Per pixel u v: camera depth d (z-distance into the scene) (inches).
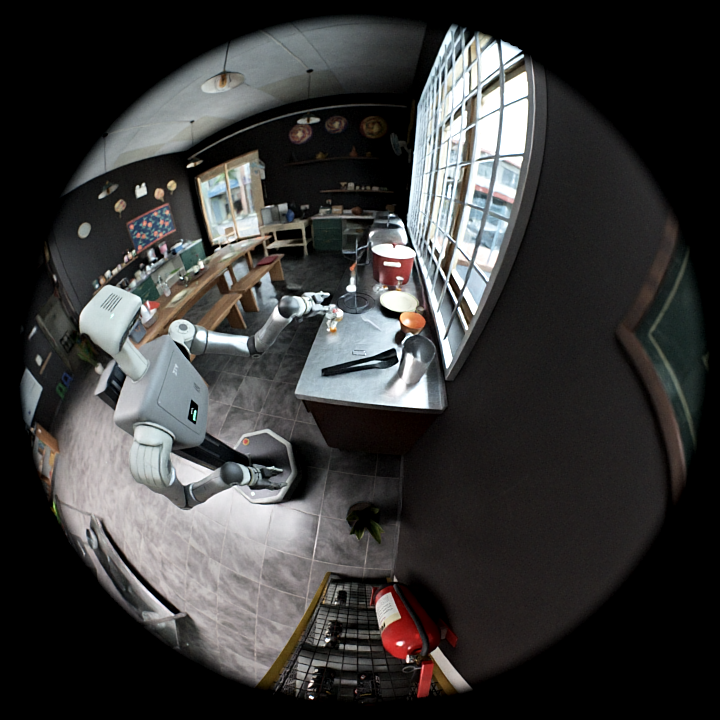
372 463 51.37
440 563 13.98
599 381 4.66
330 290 109.86
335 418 33.45
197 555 23.99
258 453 41.90
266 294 108.56
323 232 135.62
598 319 4.74
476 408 17.60
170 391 13.55
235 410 59.44
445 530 16.48
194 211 119.19
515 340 12.39
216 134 60.10
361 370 30.49
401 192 119.52
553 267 7.65
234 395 63.30
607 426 3.70
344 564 32.00
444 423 25.75
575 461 5.09
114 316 6.38
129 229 53.95
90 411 38.26
